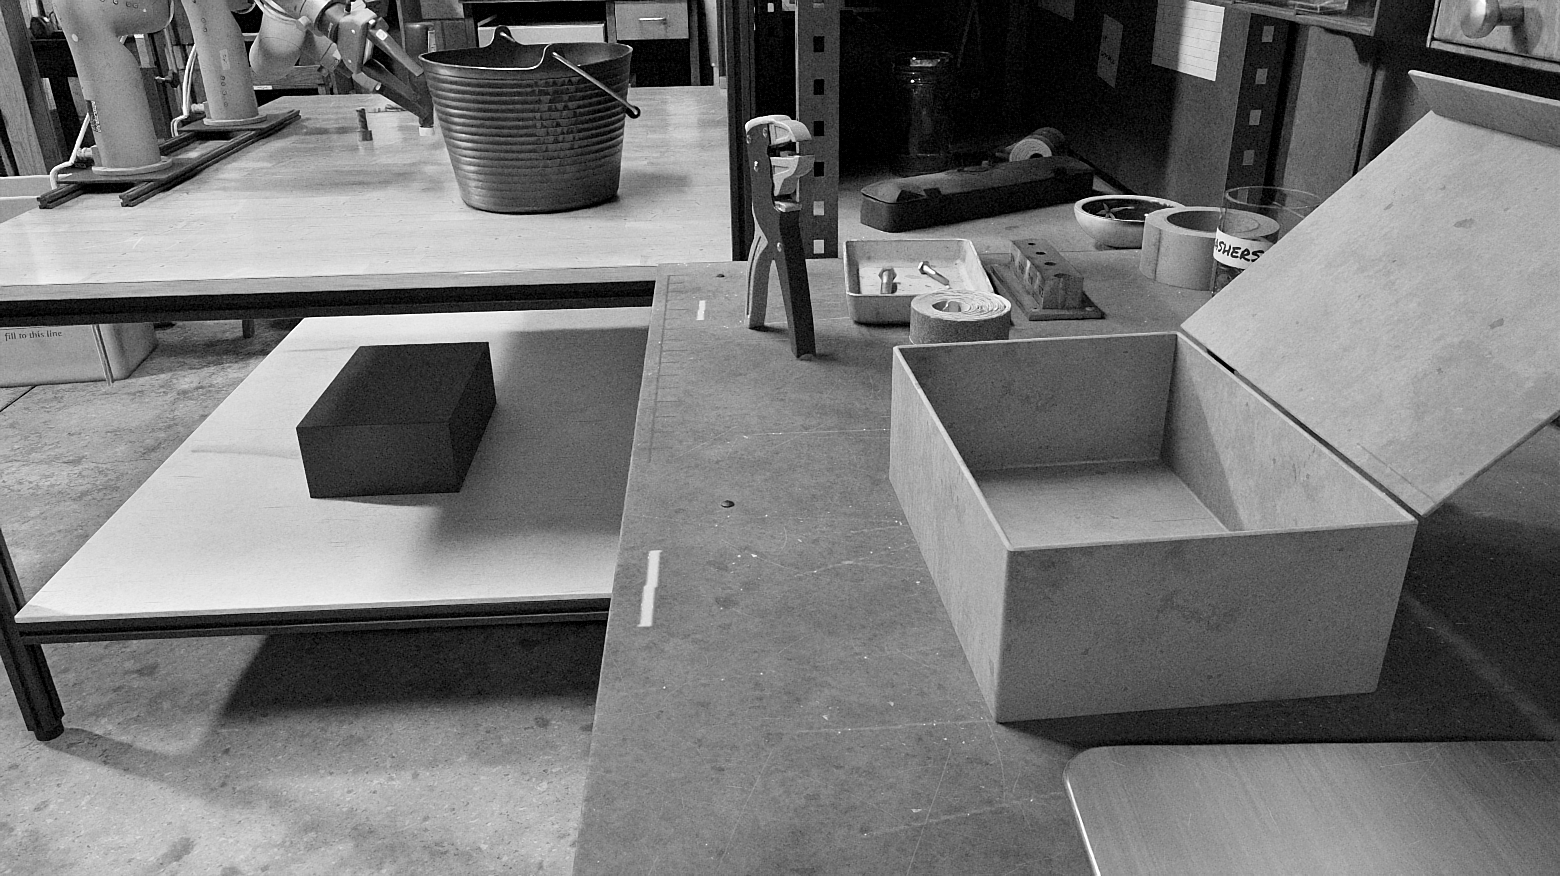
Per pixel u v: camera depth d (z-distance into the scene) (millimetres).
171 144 2294
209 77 2396
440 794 1680
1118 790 406
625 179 2006
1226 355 617
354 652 2005
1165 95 1343
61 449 2789
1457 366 496
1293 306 603
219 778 1719
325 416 2016
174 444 2805
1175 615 468
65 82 4379
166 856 1578
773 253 866
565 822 1624
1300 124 1072
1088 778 411
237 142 2297
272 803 1668
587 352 2680
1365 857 376
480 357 2270
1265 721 481
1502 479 675
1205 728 478
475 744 1779
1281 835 385
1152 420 688
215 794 1687
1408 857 375
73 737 1810
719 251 1579
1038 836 424
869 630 546
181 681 1938
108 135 1961
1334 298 584
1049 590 456
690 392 816
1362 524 459
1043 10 1825
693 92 2925
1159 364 673
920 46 2813
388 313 1540
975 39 2413
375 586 1766
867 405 790
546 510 1980
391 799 1672
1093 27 1588
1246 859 376
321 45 2115
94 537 1920
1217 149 1208
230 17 2367
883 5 2929
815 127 1675
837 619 555
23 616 1707
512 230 1700
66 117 4394
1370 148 959
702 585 584
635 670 520
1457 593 566
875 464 707
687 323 951
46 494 2573
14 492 2585
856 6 2955
